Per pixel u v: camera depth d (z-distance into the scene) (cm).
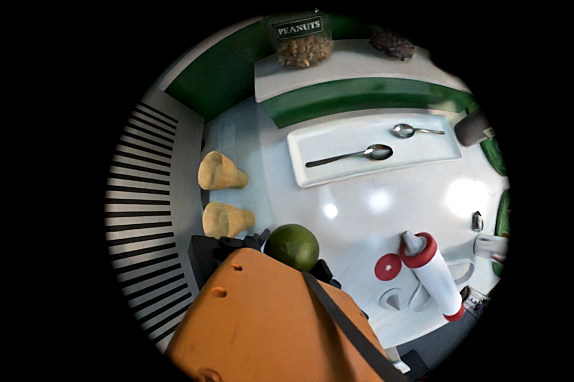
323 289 7.1
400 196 17.1
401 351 89.7
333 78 10.7
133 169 6.9
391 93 12.9
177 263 12.3
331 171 18.5
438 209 15.7
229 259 5.4
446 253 15.3
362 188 18.1
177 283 11.2
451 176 14.8
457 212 14.7
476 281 12.7
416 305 16.2
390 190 17.4
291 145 18.4
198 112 19.1
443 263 11.5
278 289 5.1
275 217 20.5
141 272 6.7
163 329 6.0
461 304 10.3
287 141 18.2
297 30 5.0
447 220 15.3
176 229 13.5
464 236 14.3
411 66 8.1
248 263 5.9
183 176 15.7
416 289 15.0
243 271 5.1
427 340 82.5
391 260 17.2
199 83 12.4
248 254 6.8
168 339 5.8
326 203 19.1
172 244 12.3
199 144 19.3
